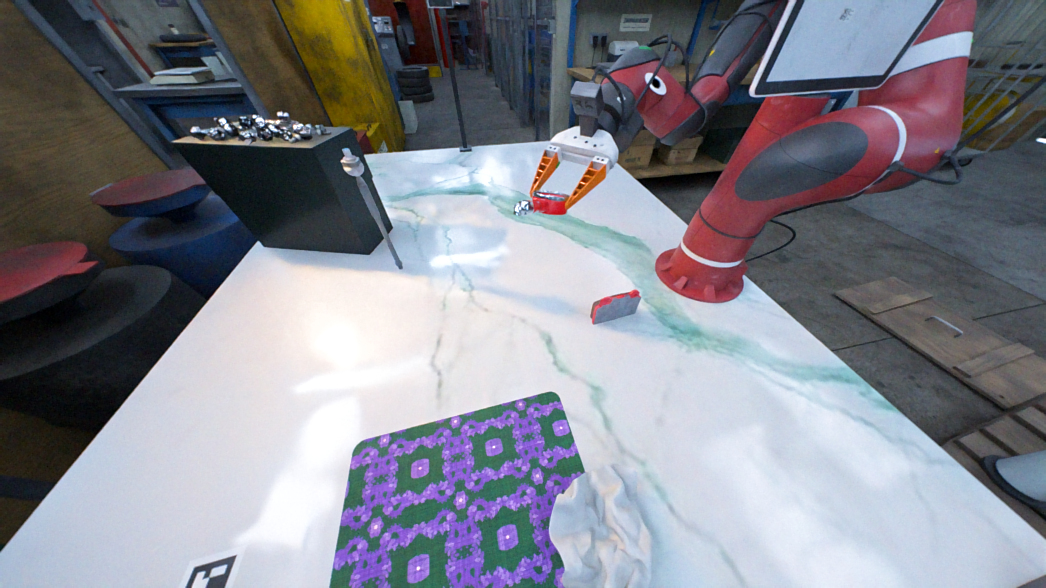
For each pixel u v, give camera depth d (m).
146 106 1.745
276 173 0.624
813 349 0.560
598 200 1.005
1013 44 3.021
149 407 0.478
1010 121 3.227
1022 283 1.768
